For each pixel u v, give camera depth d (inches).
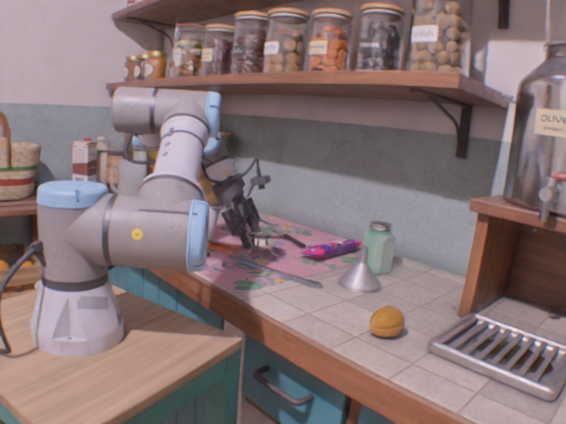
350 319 27.65
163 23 68.29
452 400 19.15
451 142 38.35
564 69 22.74
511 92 33.77
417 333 26.23
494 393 19.71
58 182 20.74
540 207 22.41
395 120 42.57
